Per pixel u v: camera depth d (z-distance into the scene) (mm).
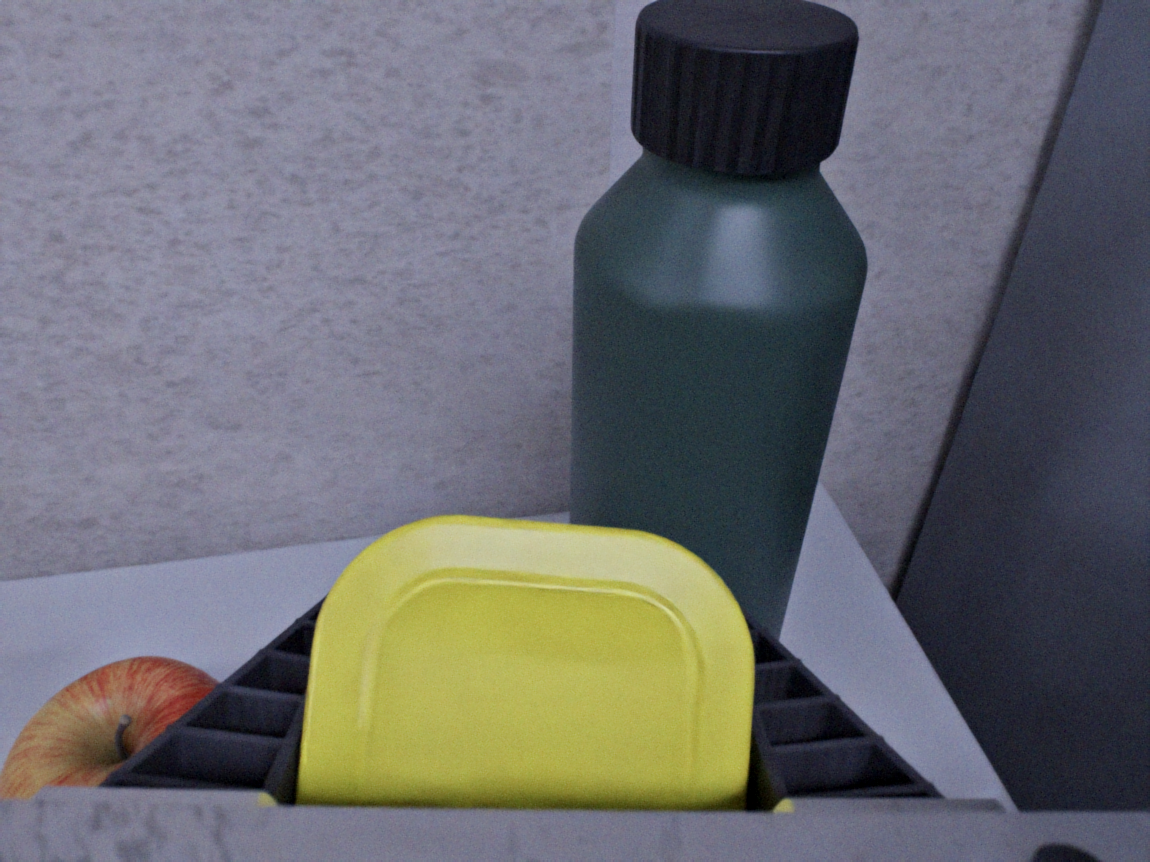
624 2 322
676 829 74
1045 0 354
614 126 350
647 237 207
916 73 363
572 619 110
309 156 336
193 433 400
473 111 338
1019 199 410
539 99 340
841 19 197
